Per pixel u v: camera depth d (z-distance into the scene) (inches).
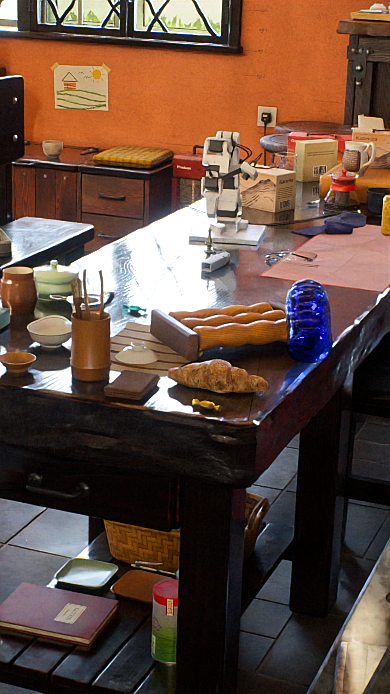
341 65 218.53
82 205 224.16
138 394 83.26
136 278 111.24
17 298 99.10
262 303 97.98
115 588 105.71
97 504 86.72
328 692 91.95
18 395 84.93
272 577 123.16
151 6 226.93
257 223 132.71
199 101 229.29
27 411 85.08
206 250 117.96
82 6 234.34
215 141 115.21
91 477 86.30
